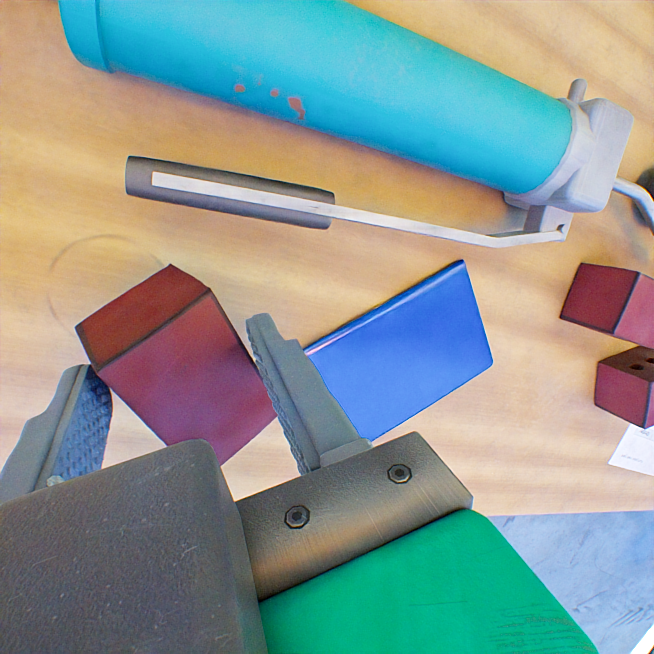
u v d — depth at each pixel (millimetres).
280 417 126
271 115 192
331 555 60
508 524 1875
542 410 357
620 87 283
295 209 196
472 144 202
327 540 63
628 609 2605
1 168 186
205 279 232
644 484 455
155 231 216
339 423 102
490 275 295
